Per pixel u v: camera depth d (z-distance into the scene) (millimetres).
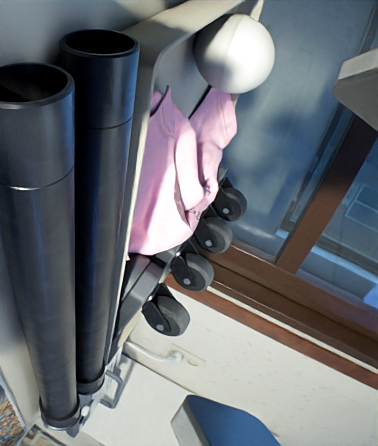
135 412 1231
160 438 1168
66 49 160
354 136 539
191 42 319
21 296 210
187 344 1122
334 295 744
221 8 261
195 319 1023
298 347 849
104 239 240
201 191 373
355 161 562
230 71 298
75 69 162
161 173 370
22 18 142
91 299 287
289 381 959
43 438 2424
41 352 257
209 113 469
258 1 379
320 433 1030
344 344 781
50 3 152
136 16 222
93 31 178
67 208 169
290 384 964
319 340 818
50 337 239
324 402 927
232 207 512
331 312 813
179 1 267
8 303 240
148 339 1231
